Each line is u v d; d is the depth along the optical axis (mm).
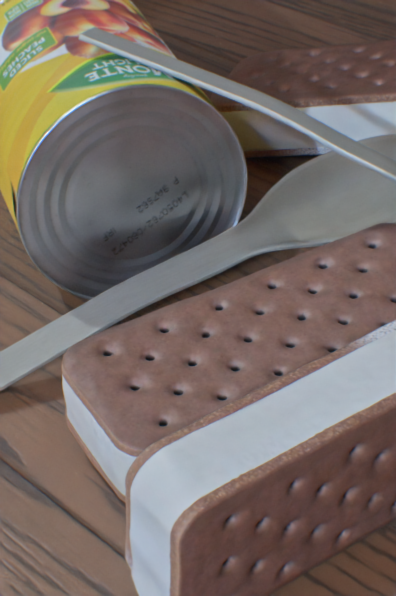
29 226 445
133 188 449
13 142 449
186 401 381
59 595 361
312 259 426
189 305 410
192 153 450
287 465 322
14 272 492
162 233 461
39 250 450
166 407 380
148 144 443
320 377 343
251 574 340
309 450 325
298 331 402
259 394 337
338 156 485
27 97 453
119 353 396
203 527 314
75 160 438
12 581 366
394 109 502
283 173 536
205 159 452
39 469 403
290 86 528
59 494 393
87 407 384
